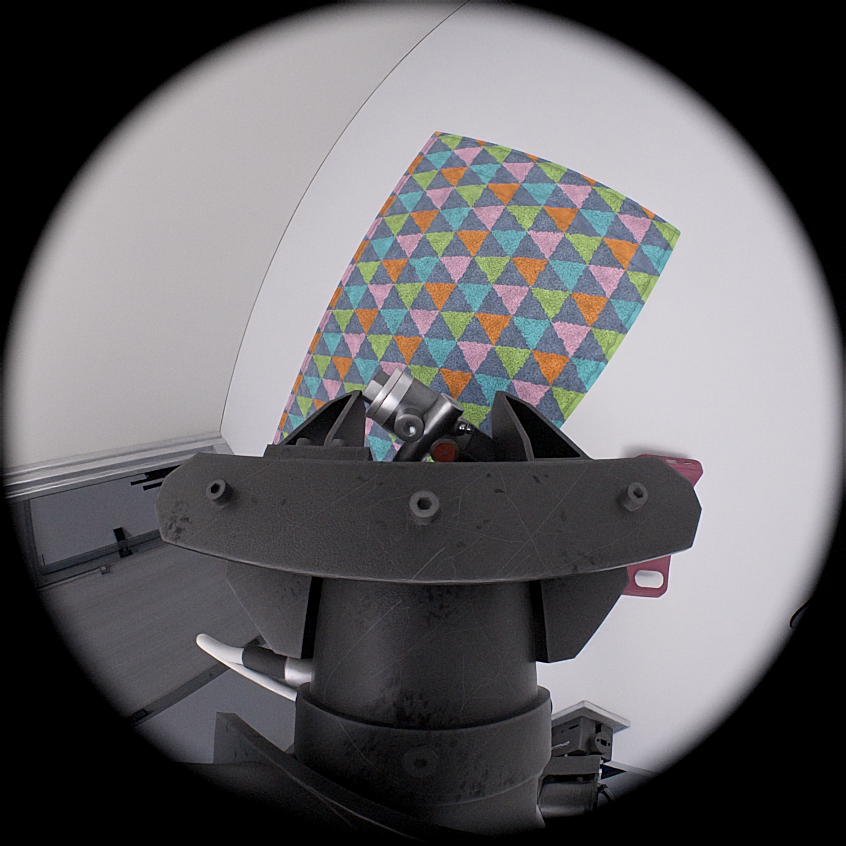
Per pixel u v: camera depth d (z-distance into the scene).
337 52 0.212
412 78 0.283
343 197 0.361
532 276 0.268
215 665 1.547
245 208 0.333
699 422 0.214
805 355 0.137
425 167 0.298
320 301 0.394
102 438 0.313
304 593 0.062
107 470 0.320
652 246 0.209
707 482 0.212
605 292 0.239
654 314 0.224
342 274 0.373
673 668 0.220
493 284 0.287
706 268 0.188
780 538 0.160
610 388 0.253
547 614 0.058
